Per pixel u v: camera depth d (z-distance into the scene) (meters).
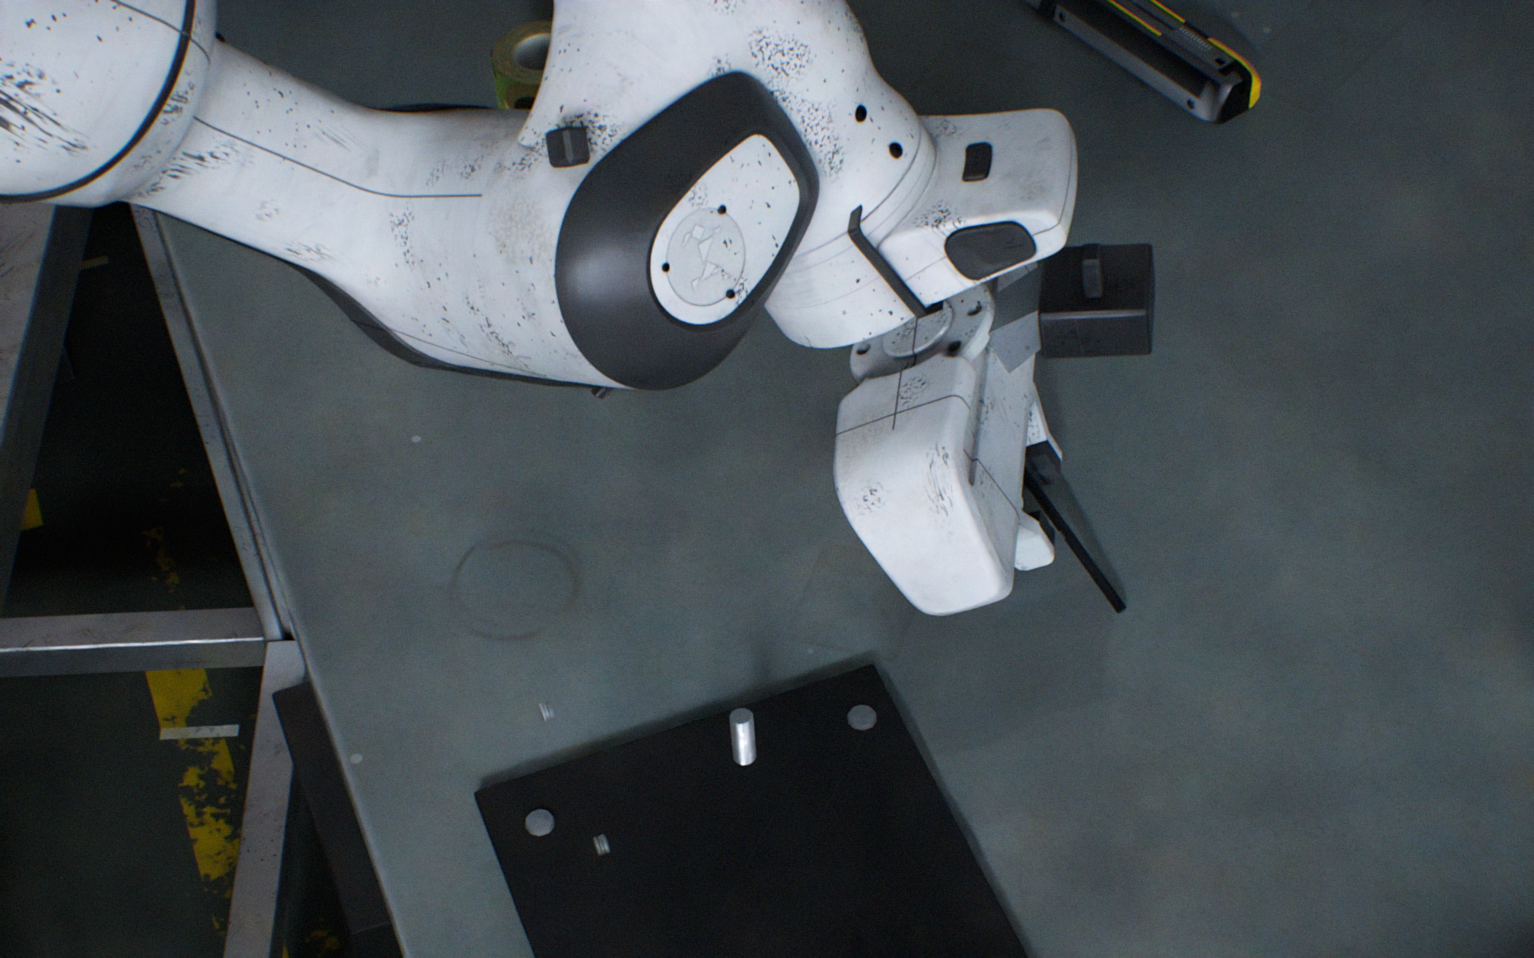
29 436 1.337
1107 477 1.083
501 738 1.009
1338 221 1.178
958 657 1.024
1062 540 1.061
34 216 1.395
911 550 0.945
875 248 0.914
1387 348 1.124
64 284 1.412
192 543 2.314
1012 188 0.910
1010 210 0.903
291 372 1.149
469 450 1.112
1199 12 1.283
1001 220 0.904
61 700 2.203
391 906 0.961
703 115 0.840
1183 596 1.038
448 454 1.111
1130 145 1.220
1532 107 1.223
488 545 1.076
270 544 1.082
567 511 1.086
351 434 1.122
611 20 0.842
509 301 0.856
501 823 0.975
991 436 0.981
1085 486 1.080
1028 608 1.038
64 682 2.216
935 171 0.924
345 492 1.100
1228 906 0.941
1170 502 1.072
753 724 0.972
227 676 2.211
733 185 0.844
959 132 0.941
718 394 1.126
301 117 0.873
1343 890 0.943
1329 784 0.974
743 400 1.123
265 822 1.936
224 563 2.296
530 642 1.040
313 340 1.162
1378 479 1.074
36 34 0.676
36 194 0.724
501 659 1.035
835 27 0.880
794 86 0.871
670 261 0.836
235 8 1.327
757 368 1.136
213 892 2.066
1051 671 1.017
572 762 0.992
